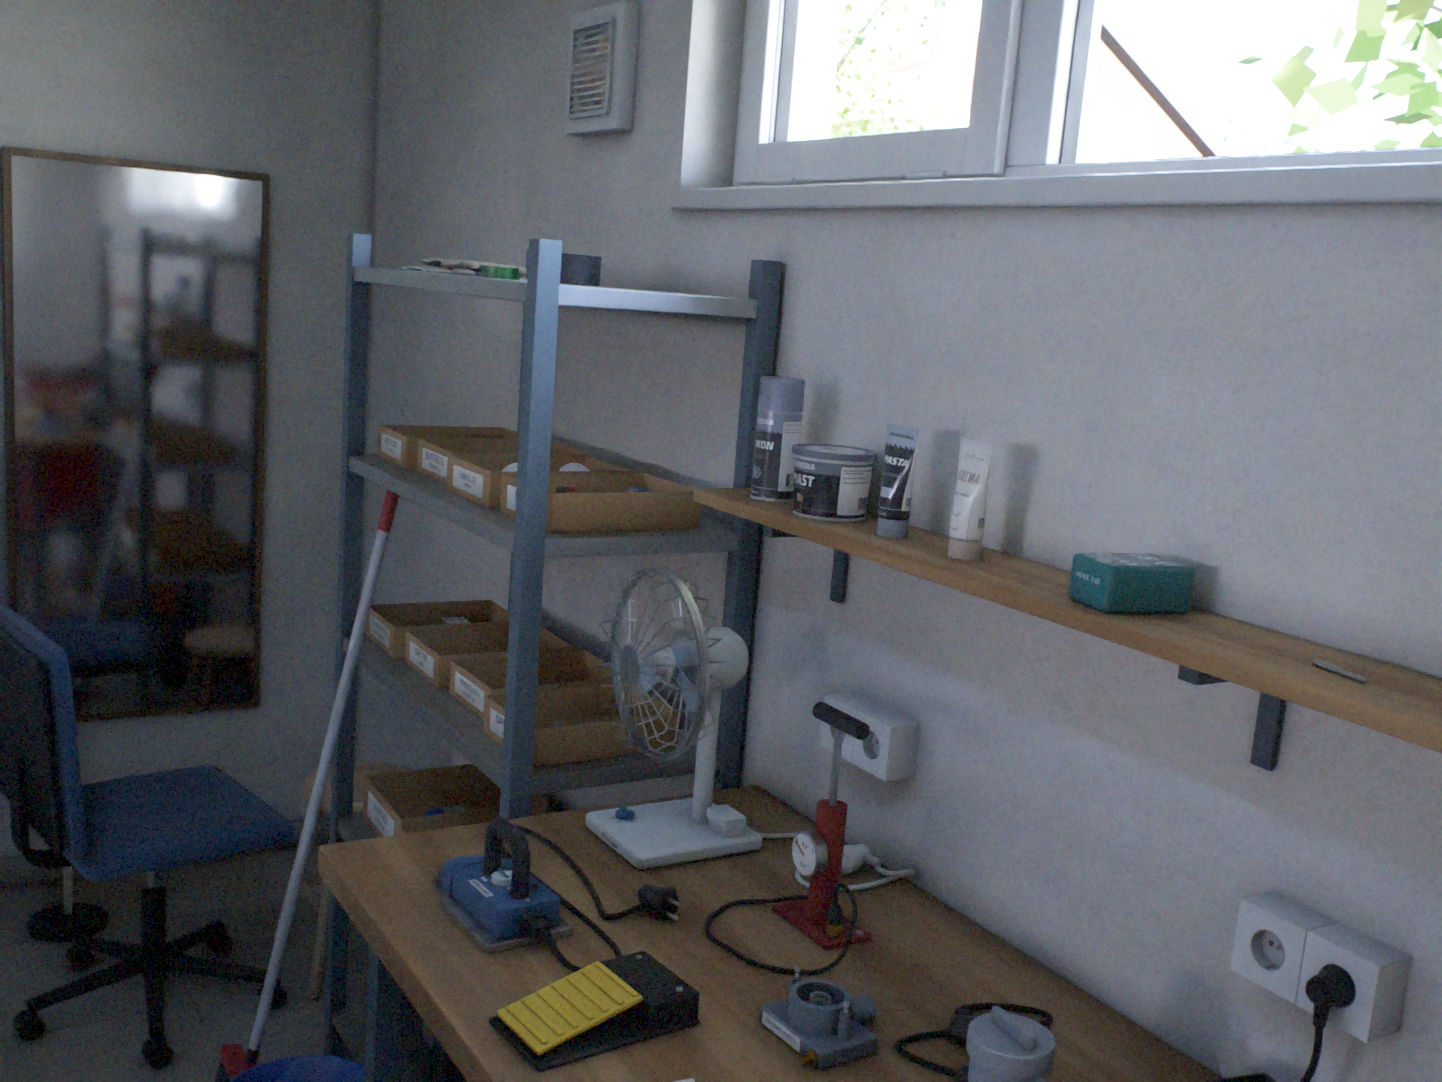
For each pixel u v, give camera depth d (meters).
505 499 2.196
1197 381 1.491
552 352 1.964
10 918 3.492
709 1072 1.413
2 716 2.925
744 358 2.165
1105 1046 1.525
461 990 1.534
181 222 3.561
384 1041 1.902
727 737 2.251
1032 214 1.692
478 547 3.241
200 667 3.802
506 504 2.193
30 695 2.728
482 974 1.573
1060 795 1.679
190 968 3.134
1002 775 1.764
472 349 3.238
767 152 2.317
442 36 3.345
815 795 2.114
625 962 1.549
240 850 2.978
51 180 3.392
